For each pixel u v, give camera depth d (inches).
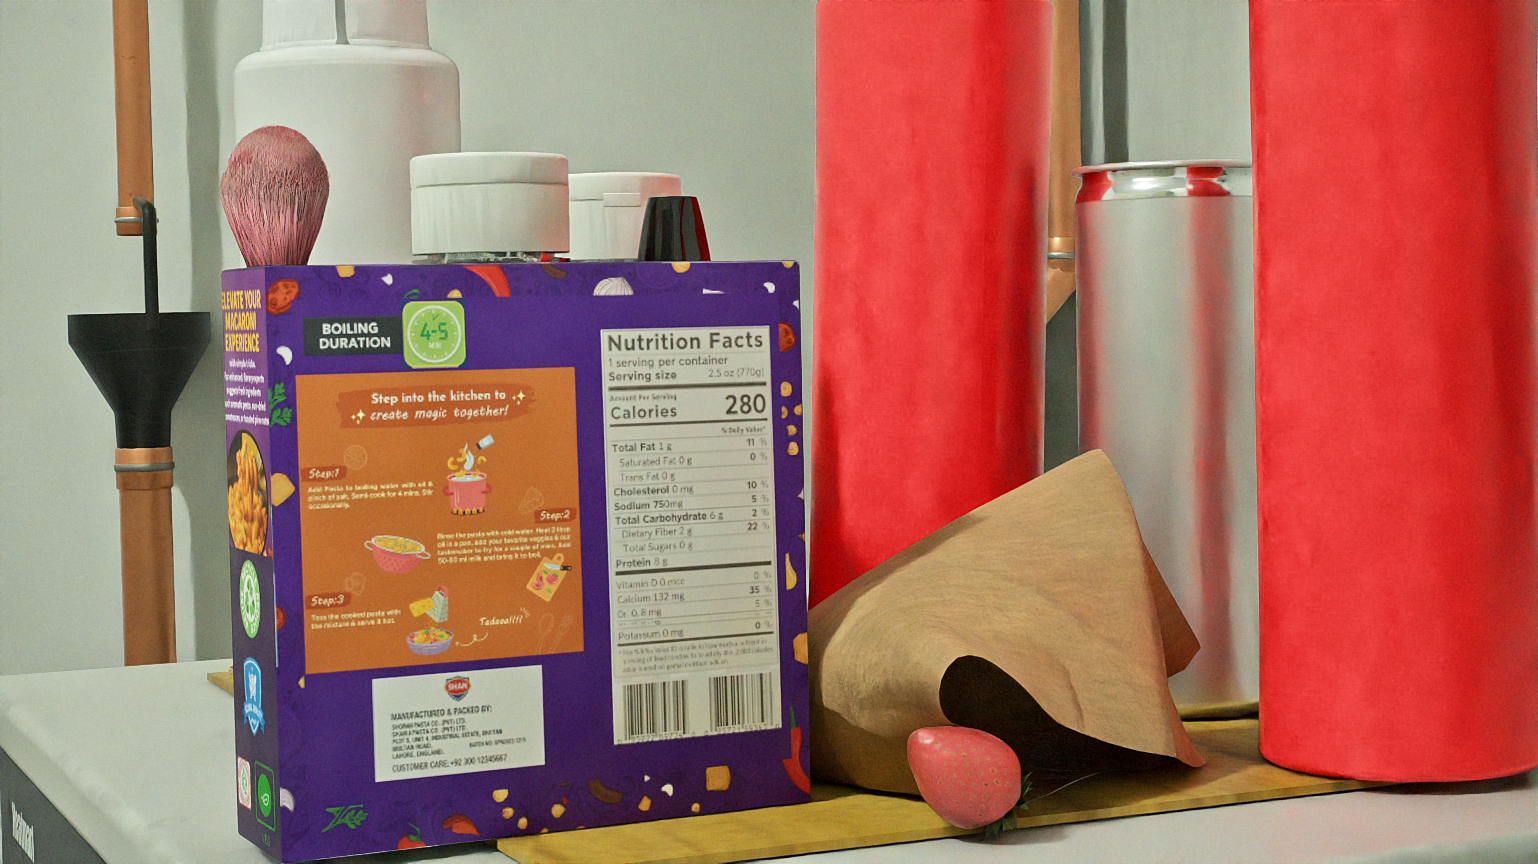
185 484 43.96
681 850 21.70
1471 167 23.77
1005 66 28.52
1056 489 25.05
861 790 24.28
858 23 28.64
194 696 32.32
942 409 28.47
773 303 23.38
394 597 21.83
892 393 28.56
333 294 21.52
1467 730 23.93
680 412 22.99
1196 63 50.32
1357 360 23.96
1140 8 52.11
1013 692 25.90
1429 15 23.64
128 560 42.08
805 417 46.21
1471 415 23.86
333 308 21.53
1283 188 24.46
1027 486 25.29
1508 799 23.74
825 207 29.21
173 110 43.71
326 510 21.55
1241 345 27.76
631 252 29.34
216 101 43.46
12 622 46.30
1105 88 53.45
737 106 45.10
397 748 21.88
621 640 22.79
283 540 21.39
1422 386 23.80
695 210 27.76
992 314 28.58
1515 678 24.17
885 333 28.57
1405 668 23.92
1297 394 24.40
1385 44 23.71
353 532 21.66
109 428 44.55
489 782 22.27
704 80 44.70
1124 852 21.78
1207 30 49.93
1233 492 27.76
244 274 21.81
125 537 42.09
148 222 41.10
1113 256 27.92
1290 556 24.58
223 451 43.72
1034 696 22.69
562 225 25.92
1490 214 23.86
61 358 45.07
